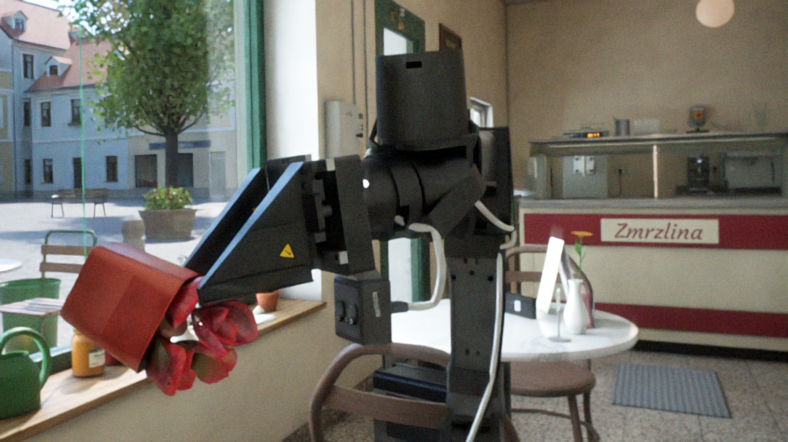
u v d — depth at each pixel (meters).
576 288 1.712
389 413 1.183
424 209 0.466
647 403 3.358
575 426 2.193
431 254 4.706
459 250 0.772
